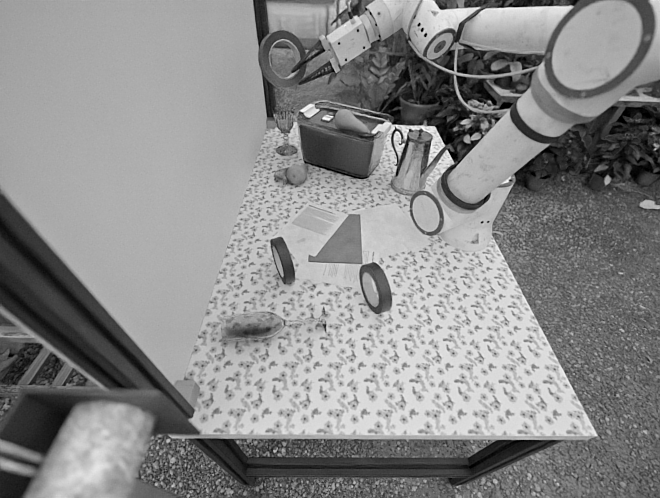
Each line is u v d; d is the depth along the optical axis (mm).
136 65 443
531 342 699
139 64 450
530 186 2362
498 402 606
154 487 446
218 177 790
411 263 855
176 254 575
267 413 578
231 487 1063
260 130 1271
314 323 714
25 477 244
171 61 542
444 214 717
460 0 1985
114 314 408
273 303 748
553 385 633
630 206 2291
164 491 474
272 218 967
